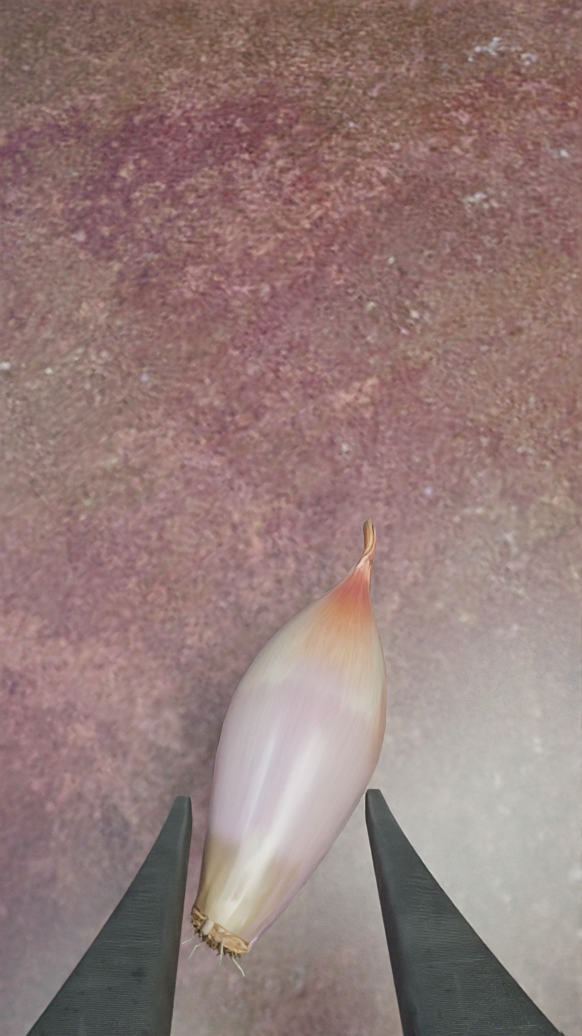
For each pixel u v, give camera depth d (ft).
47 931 0.979
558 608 1.123
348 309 1.272
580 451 1.202
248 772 0.657
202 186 1.342
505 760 1.056
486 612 1.119
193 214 1.324
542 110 1.412
